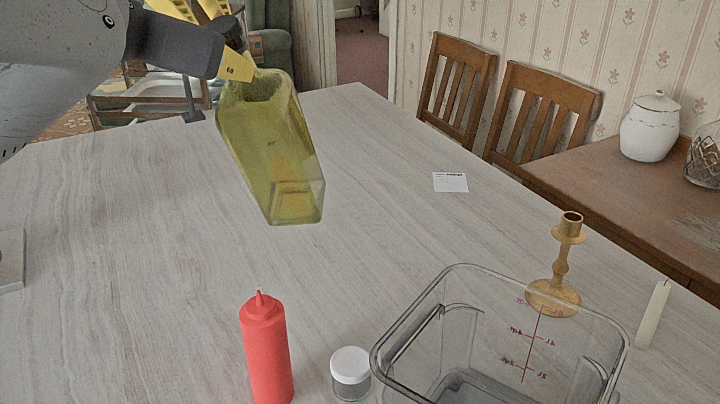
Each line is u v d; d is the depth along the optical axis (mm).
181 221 1090
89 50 247
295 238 1036
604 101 1608
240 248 1010
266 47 3395
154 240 1034
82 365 773
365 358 711
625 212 1147
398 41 2527
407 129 1466
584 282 917
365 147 1373
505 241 1021
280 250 1003
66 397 726
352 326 834
